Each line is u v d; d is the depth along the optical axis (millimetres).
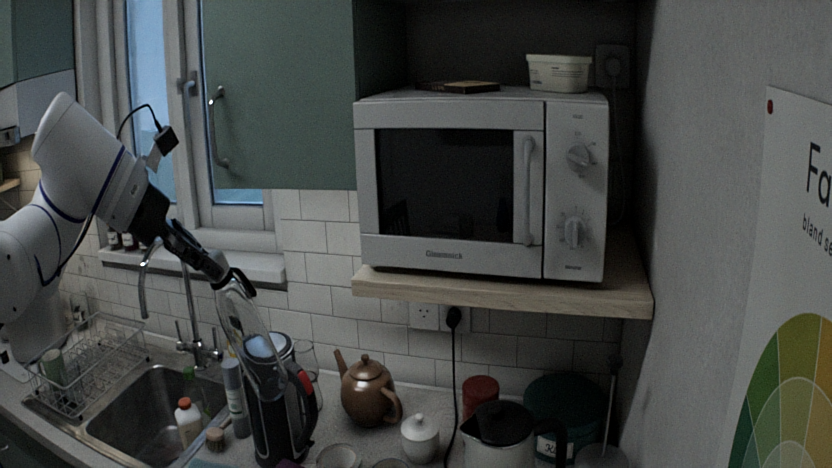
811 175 241
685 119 600
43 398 1299
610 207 1162
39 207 586
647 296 809
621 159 1101
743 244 377
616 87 1088
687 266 582
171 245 701
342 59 924
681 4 588
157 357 1556
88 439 1151
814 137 235
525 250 852
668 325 678
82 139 611
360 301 1409
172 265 1558
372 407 1226
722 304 430
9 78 1255
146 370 1486
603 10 1062
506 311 1299
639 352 928
